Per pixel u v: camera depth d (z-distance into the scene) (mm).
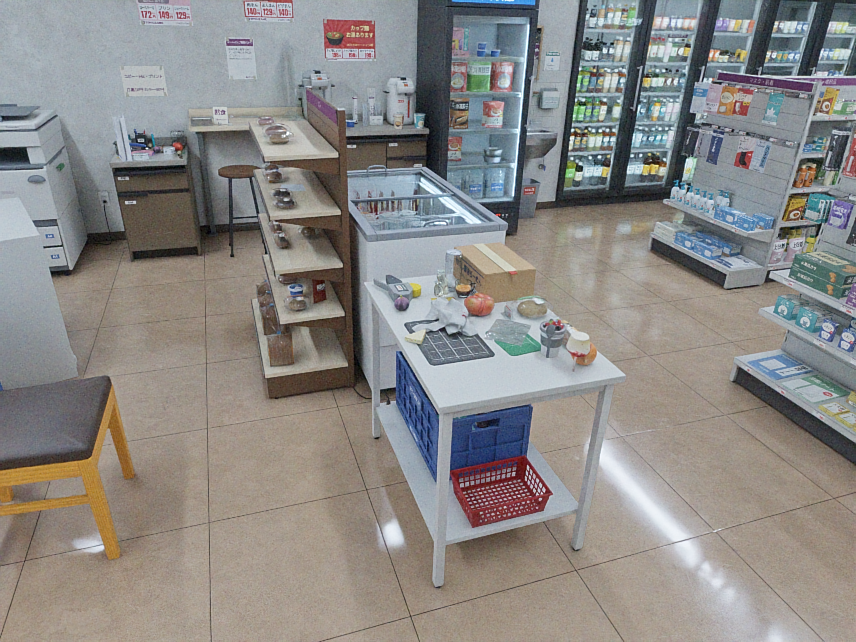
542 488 2092
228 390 3022
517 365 1849
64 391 2114
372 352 2496
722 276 4371
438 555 1929
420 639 1838
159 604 1922
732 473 2559
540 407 2960
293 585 1999
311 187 2994
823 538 2245
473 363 1853
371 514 2294
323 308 2911
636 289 4311
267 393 3007
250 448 2623
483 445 2192
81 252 4676
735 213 4290
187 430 2724
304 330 3297
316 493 2387
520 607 1947
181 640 1814
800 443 2757
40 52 4240
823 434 2748
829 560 2153
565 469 2555
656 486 2475
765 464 2618
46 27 4190
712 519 2317
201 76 4623
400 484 2446
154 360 3262
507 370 1821
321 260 2794
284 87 4844
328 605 1935
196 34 4492
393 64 5034
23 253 2747
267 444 2651
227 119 4490
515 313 2177
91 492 1938
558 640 1847
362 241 2684
